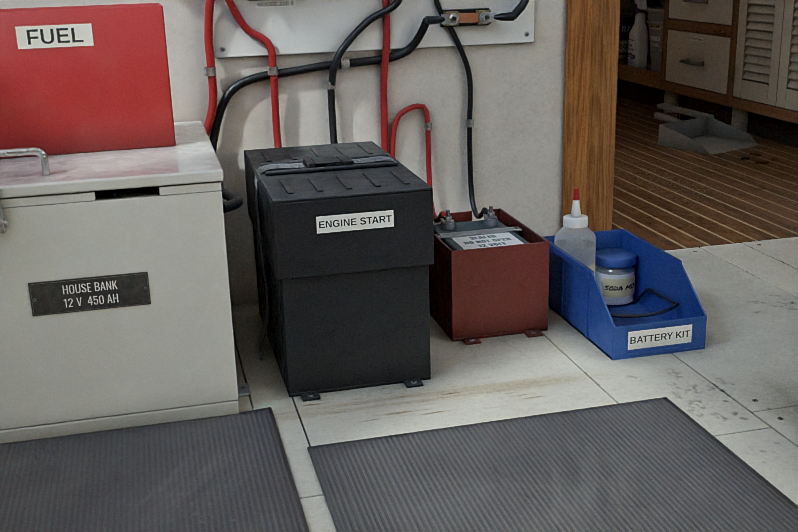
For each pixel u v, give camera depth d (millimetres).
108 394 1369
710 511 1144
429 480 1228
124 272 1327
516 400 1443
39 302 1309
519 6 1786
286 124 1796
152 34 1432
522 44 1860
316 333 1455
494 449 1298
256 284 1867
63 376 1347
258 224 1585
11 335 1315
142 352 1364
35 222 1281
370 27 1771
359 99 1815
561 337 1670
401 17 1780
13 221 1274
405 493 1200
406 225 1434
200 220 1332
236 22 1714
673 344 1591
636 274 1810
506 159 1917
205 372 1394
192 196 1320
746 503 1157
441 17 1757
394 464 1268
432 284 1752
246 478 1244
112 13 1410
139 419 1390
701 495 1177
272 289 1554
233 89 1738
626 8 4671
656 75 3804
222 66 1741
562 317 1756
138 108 1456
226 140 1779
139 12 1420
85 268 1313
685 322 1584
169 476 1255
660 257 1714
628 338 1567
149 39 1433
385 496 1195
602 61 1925
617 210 2451
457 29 1810
